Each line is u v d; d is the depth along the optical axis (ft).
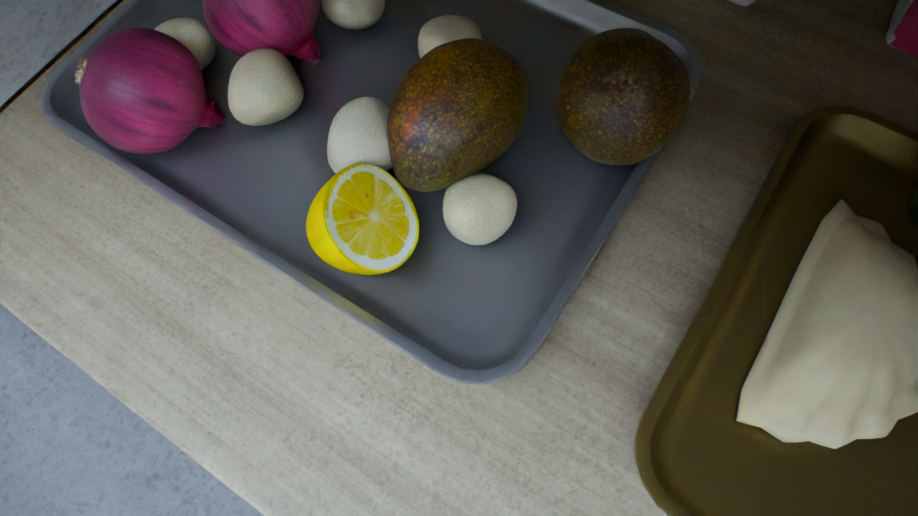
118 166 1.258
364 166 1.103
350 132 1.164
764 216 1.145
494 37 1.411
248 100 1.234
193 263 1.221
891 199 1.188
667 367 1.032
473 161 1.113
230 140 1.333
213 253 1.228
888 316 0.978
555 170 1.256
